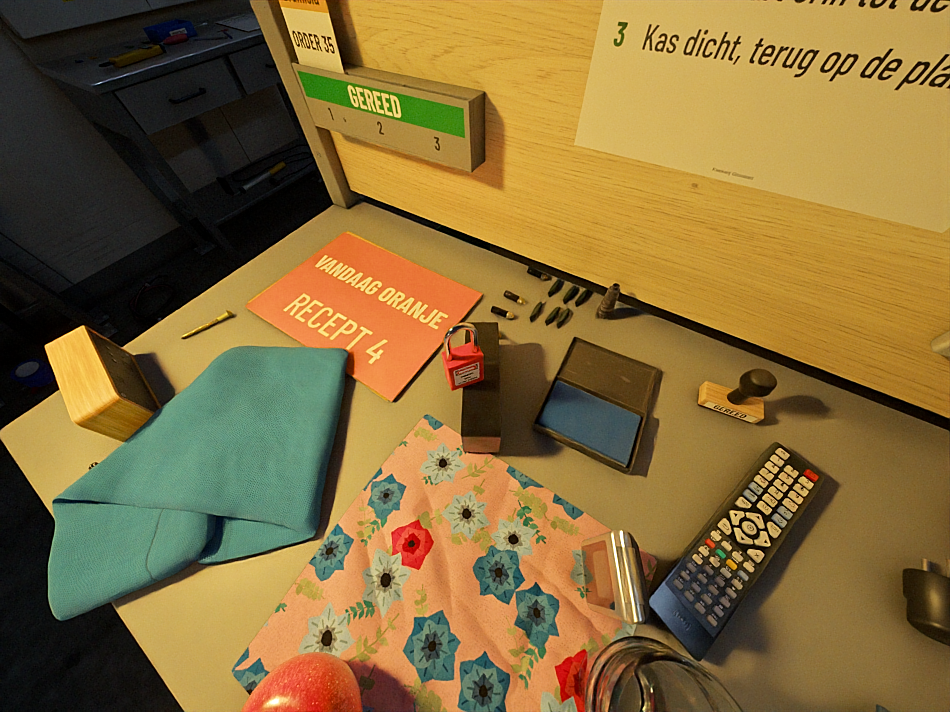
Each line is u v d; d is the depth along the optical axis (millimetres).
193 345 467
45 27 1246
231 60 1416
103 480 336
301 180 2456
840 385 436
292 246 587
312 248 582
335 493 348
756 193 297
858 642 268
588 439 357
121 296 1818
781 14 222
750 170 287
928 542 305
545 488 343
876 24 205
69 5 1268
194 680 269
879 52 211
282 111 2154
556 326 464
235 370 412
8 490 1240
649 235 377
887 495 329
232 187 1863
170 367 447
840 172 258
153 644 283
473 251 562
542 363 430
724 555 287
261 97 2024
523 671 265
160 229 1890
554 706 253
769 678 258
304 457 348
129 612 296
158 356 458
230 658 276
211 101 1419
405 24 360
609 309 447
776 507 308
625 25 267
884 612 278
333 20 404
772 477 321
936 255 262
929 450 352
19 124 1362
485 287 513
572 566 304
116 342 1633
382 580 302
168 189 1845
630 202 362
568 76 312
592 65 296
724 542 292
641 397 395
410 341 451
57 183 1511
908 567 295
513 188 431
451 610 288
